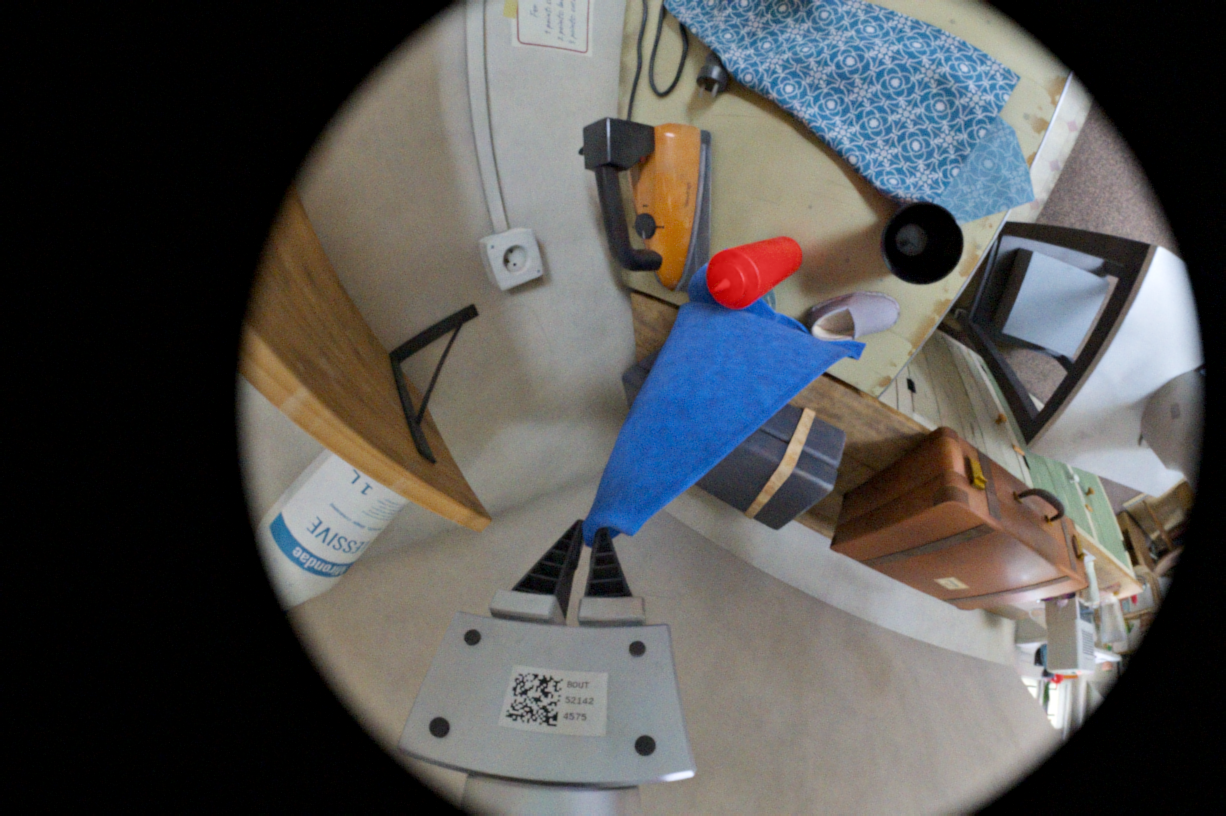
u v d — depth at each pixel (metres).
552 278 0.339
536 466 0.497
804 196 0.236
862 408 0.404
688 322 0.257
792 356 0.228
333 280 0.069
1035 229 0.254
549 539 0.451
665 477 0.141
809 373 0.213
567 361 0.459
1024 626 0.456
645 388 0.205
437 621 0.175
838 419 0.447
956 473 0.265
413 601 0.170
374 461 0.065
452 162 0.126
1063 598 0.269
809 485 0.377
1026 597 0.241
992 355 0.453
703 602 0.492
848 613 0.606
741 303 0.210
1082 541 0.221
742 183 0.257
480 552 0.323
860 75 0.111
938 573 0.345
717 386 0.197
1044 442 0.248
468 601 0.235
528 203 0.236
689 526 0.754
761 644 0.427
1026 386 0.705
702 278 0.298
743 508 0.574
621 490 0.135
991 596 0.296
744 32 0.115
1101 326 0.134
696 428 0.170
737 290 0.193
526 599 0.070
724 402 0.187
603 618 0.074
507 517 0.431
